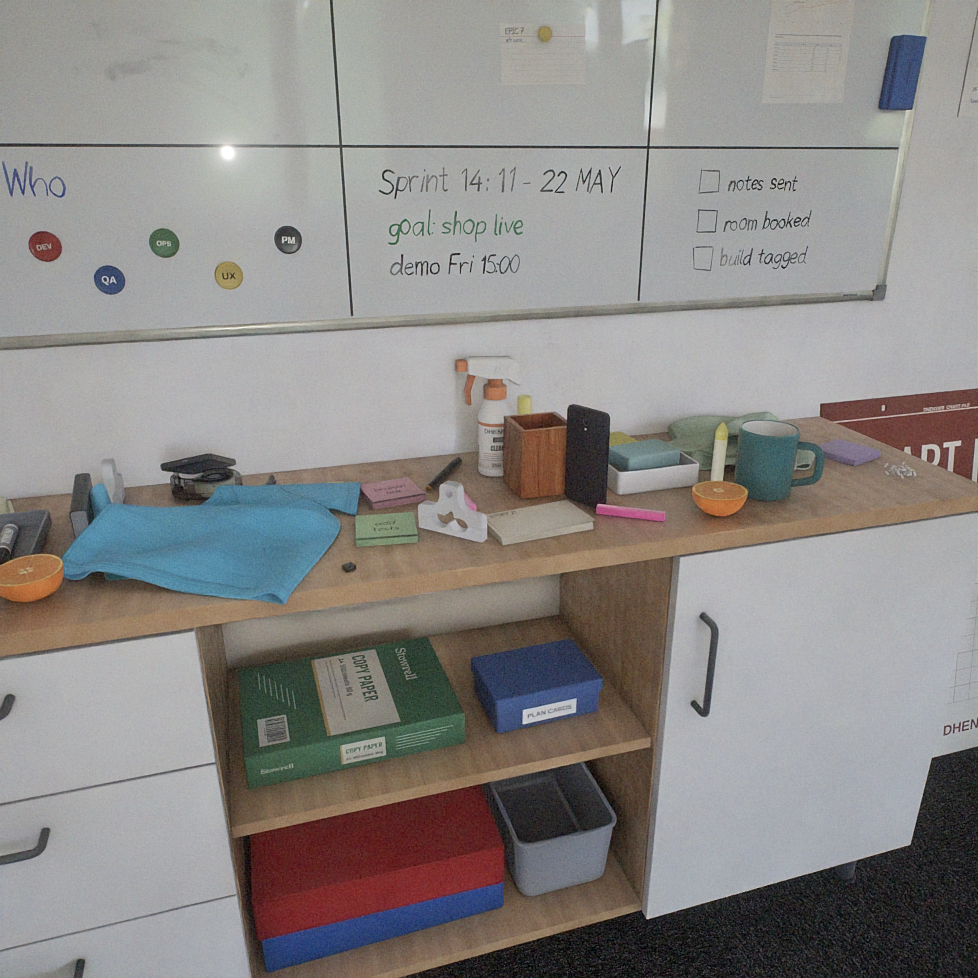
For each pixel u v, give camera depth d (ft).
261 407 4.015
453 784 3.612
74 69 3.270
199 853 3.226
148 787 3.053
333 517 3.539
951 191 4.751
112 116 3.364
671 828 3.993
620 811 4.339
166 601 2.892
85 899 3.146
